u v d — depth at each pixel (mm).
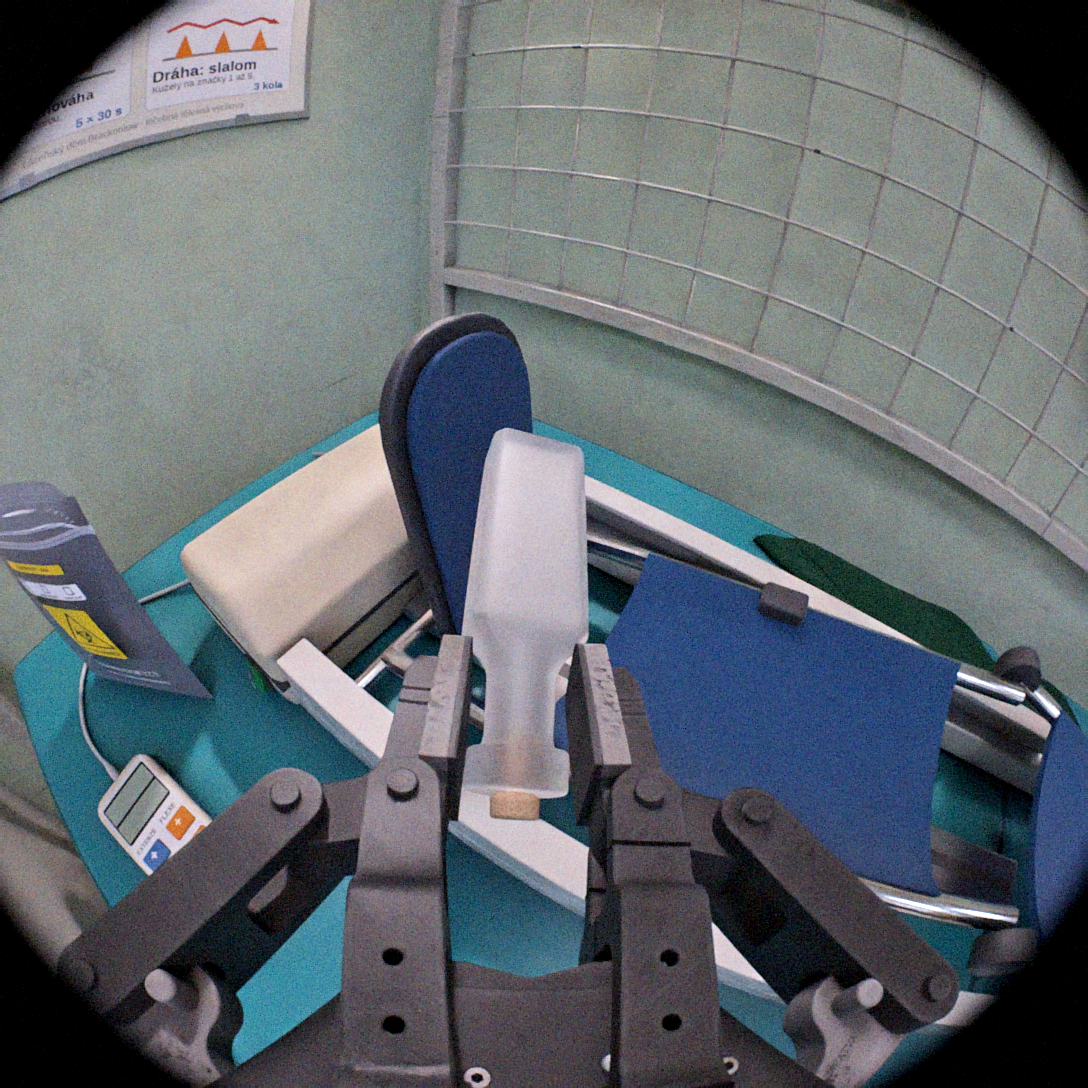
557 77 476
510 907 253
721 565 378
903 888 150
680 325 609
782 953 52
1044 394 352
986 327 371
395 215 704
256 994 175
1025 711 265
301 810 60
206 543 312
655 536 429
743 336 587
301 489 359
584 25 401
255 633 273
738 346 579
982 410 426
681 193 485
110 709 298
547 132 543
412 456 234
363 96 503
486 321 253
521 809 92
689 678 314
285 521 322
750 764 256
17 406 324
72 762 251
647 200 543
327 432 834
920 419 492
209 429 614
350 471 373
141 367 470
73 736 268
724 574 407
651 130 474
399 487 243
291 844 55
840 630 293
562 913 252
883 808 212
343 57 427
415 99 576
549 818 301
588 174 530
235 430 657
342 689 268
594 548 389
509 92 522
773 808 67
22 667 293
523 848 212
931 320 417
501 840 215
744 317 570
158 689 324
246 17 267
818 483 637
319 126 485
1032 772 257
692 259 562
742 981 173
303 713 337
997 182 257
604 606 445
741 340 592
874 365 498
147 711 307
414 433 227
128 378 459
